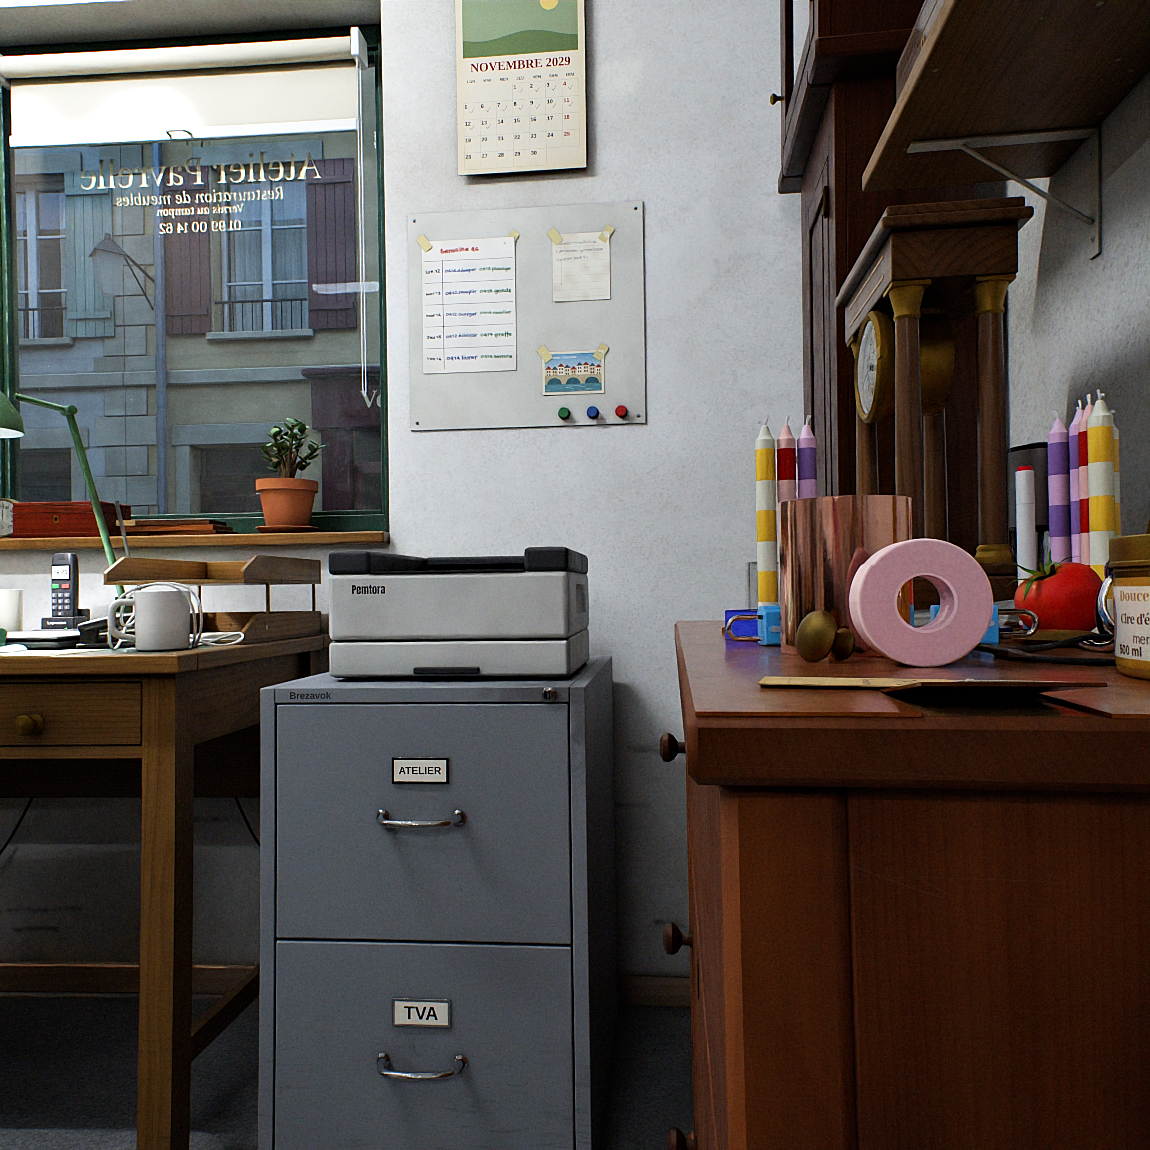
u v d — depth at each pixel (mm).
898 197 1336
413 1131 1240
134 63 2035
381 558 1395
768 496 859
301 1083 1258
